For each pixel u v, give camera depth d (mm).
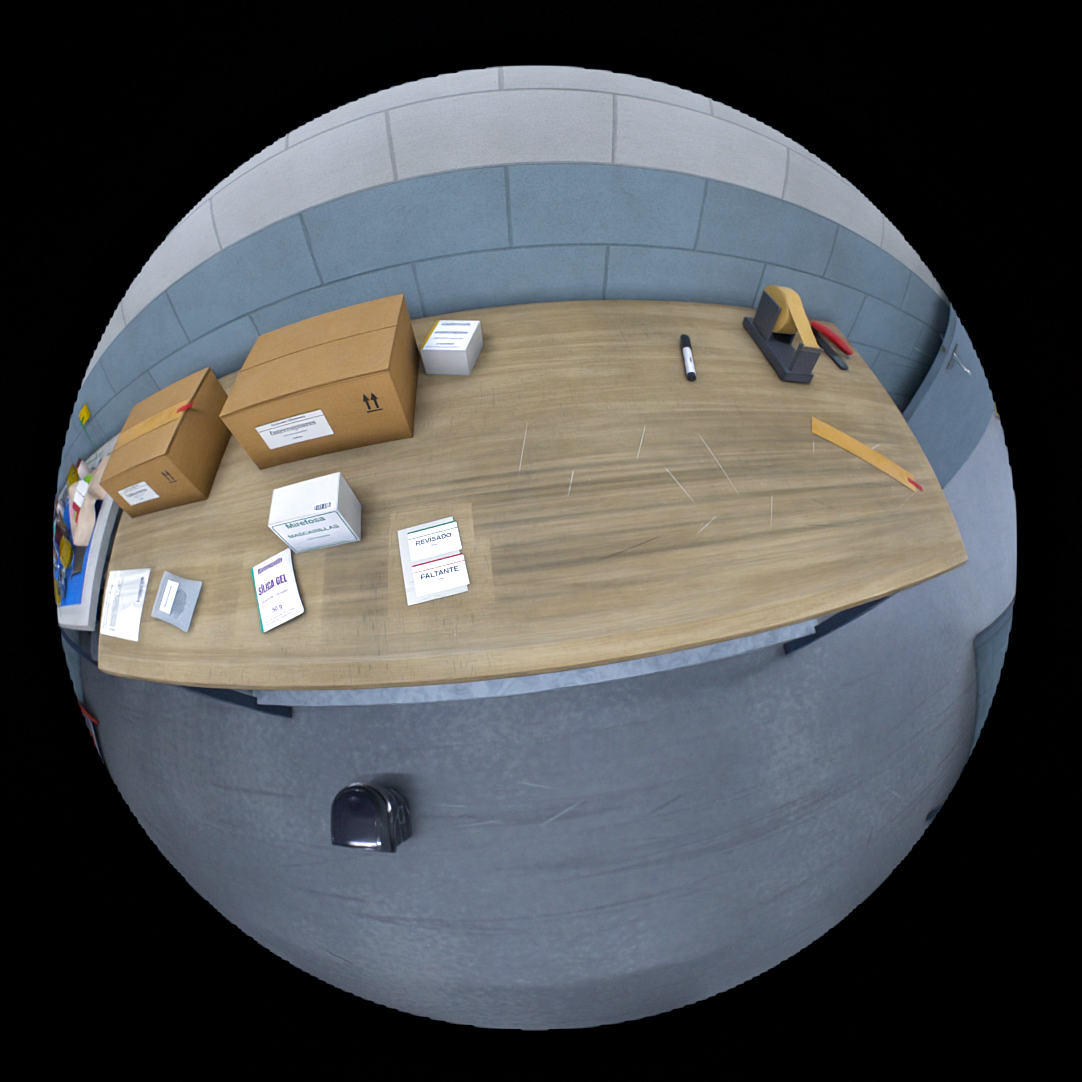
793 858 958
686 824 1078
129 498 559
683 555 552
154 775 1049
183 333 643
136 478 517
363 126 367
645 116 410
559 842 1076
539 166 536
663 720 1241
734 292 818
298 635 512
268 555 567
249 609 528
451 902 974
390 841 886
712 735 1207
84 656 982
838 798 1038
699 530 568
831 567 536
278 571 538
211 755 1150
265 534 584
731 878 963
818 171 404
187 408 533
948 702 1103
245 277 598
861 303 779
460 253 700
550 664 494
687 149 478
